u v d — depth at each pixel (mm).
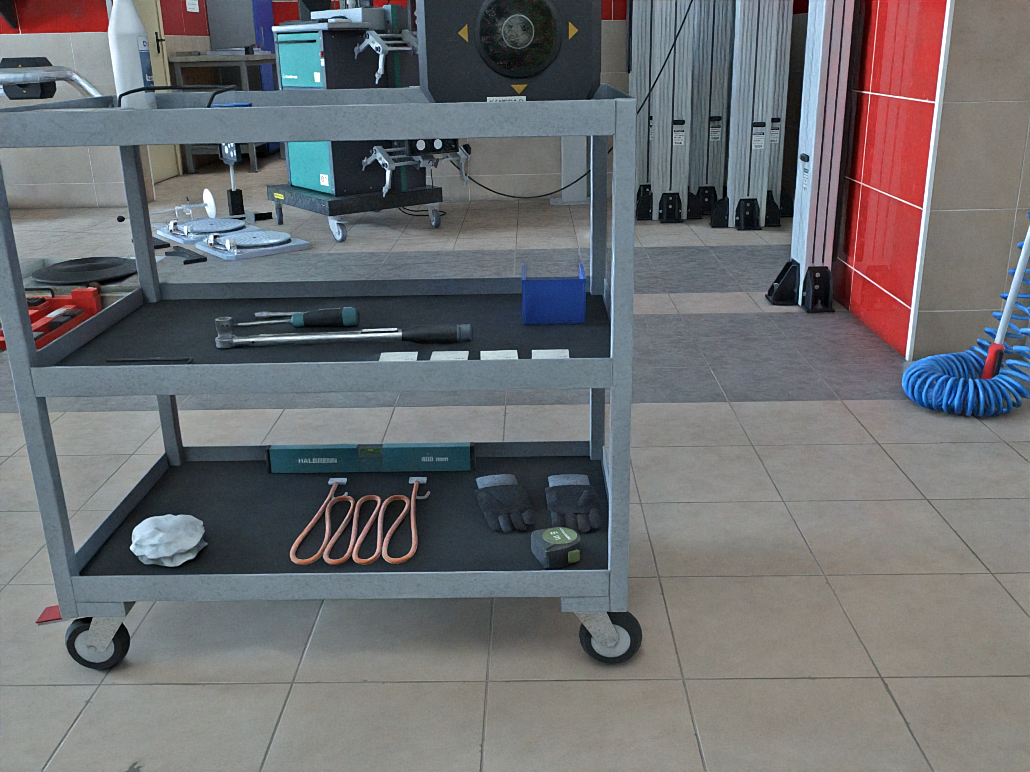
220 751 1374
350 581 1445
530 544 1574
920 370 2574
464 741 1383
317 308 1729
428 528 1634
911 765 1318
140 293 1783
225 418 2617
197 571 1516
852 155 3437
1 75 1422
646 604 1709
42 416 1374
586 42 1230
